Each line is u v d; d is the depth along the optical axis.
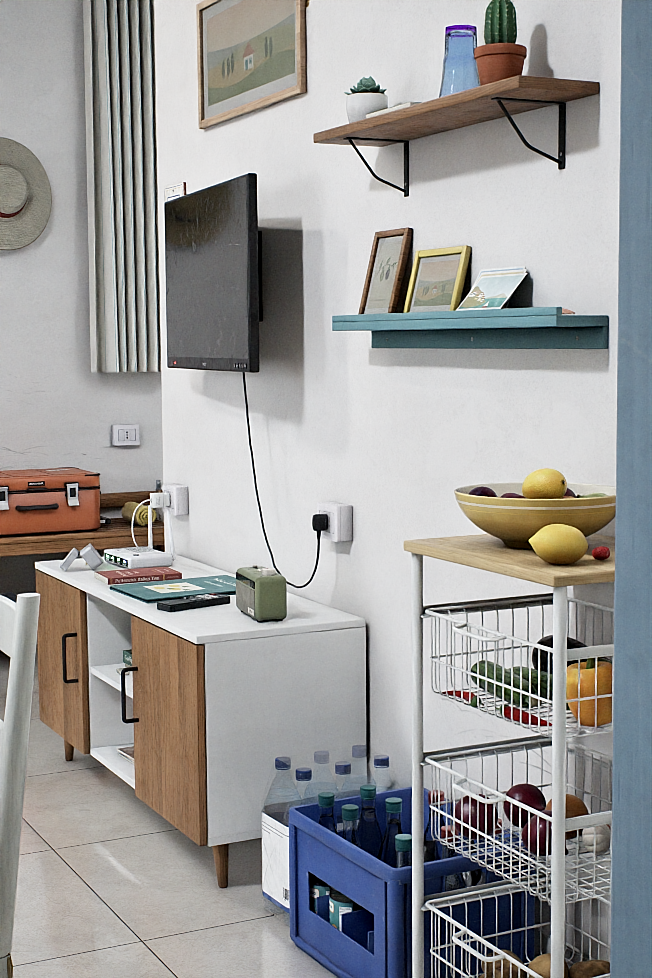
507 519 2.260
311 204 3.424
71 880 3.265
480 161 2.789
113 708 3.865
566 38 2.533
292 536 3.609
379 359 3.176
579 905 2.633
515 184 2.691
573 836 2.431
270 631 3.166
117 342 5.655
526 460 2.706
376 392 3.195
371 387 3.214
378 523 3.218
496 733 2.844
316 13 3.351
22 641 1.715
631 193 0.245
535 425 2.675
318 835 2.773
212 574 3.904
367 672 3.300
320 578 3.485
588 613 2.564
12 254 5.661
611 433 2.481
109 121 5.570
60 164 5.713
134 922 3.026
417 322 2.819
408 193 3.027
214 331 3.605
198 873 3.302
